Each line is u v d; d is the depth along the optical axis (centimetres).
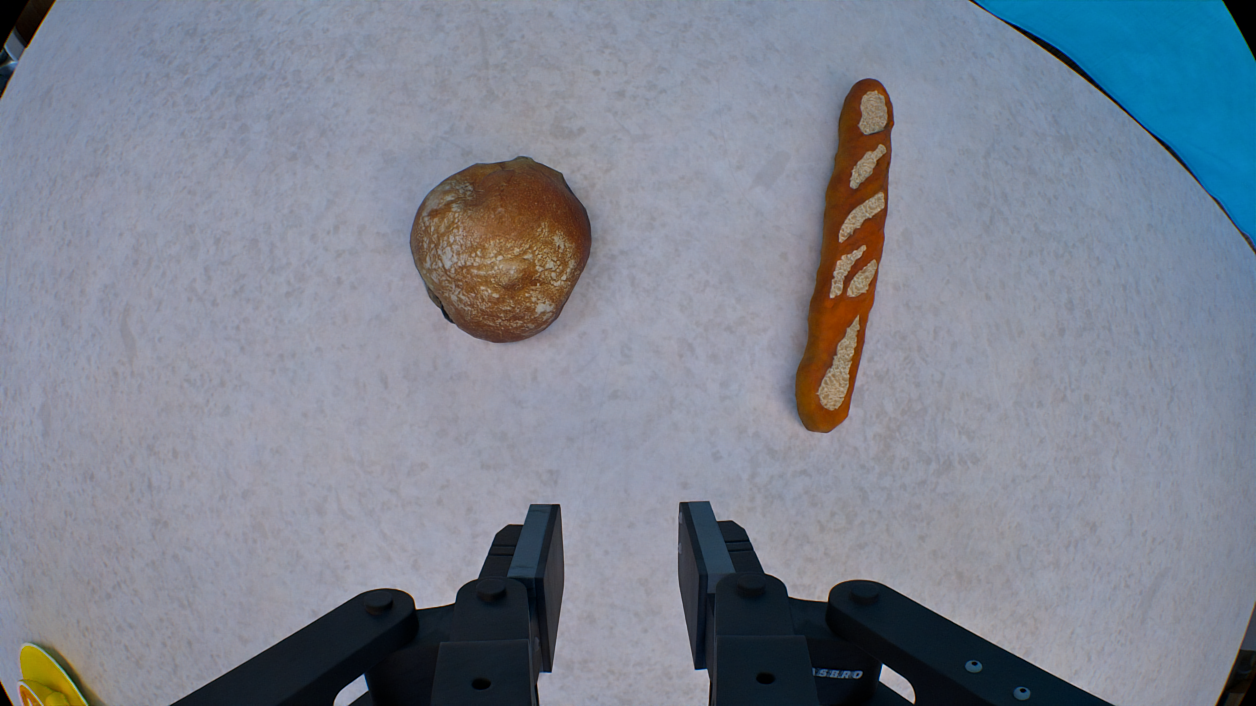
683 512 13.1
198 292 32.9
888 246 38.1
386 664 8.6
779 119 38.1
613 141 36.7
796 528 35.7
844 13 39.8
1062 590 37.6
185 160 33.5
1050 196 40.5
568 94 36.7
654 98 37.3
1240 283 44.5
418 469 33.7
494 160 35.8
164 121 33.5
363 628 8.3
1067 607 37.5
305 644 7.7
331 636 8.0
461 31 36.3
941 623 8.1
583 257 32.3
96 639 29.3
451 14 36.4
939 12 41.1
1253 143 31.8
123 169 32.8
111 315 31.9
